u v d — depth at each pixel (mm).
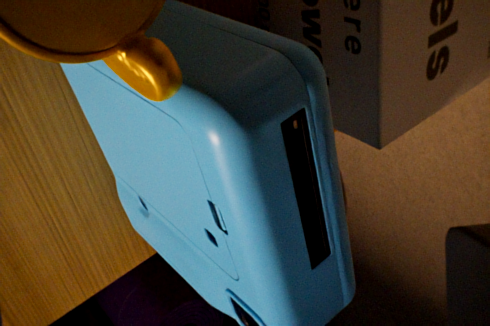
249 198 147
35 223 252
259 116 137
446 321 675
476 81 283
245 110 135
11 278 255
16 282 257
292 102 142
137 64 121
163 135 163
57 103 236
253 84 138
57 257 266
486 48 277
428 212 597
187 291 590
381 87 234
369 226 707
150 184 210
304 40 259
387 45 225
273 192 151
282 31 270
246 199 148
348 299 202
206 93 137
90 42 122
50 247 262
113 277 294
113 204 275
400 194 621
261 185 147
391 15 219
